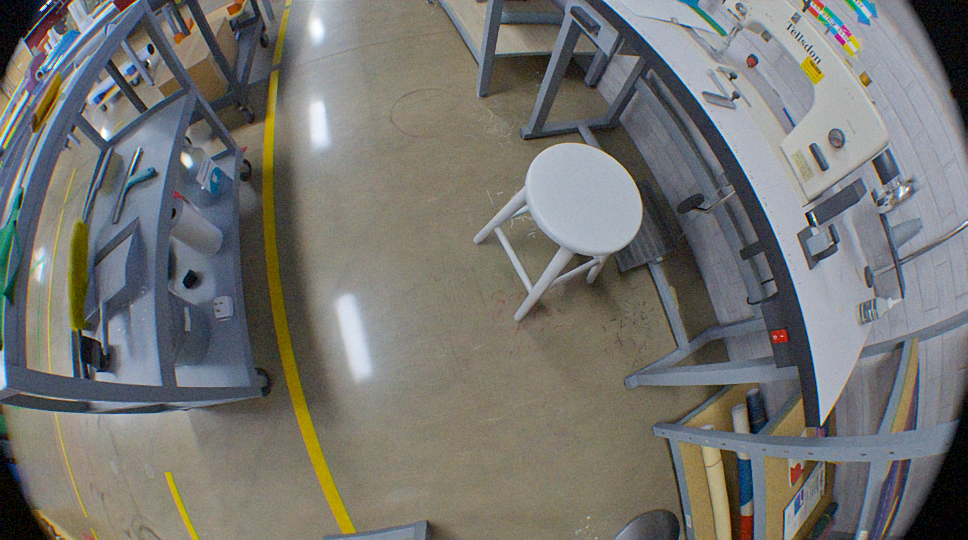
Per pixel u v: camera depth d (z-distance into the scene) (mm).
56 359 642
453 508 840
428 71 1378
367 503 816
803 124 351
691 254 1202
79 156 1073
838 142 274
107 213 494
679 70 451
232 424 832
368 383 946
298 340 961
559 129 1269
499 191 1194
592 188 686
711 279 1123
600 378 1014
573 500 872
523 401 973
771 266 376
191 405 695
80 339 355
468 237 1126
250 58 1088
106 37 215
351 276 1046
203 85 911
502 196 1189
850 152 261
